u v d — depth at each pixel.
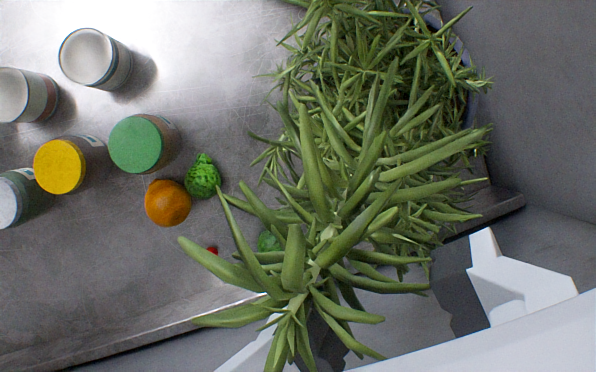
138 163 0.548
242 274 0.078
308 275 0.079
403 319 0.454
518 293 0.062
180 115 0.657
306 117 0.097
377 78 0.144
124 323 0.665
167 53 0.642
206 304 0.631
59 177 0.544
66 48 0.536
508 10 0.506
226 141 0.667
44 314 0.688
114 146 0.543
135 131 0.542
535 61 0.493
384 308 0.495
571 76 0.435
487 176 0.699
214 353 0.529
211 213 0.681
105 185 0.665
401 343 0.411
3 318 0.685
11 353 0.687
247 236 0.689
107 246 0.678
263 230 0.689
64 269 0.679
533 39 0.479
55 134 0.648
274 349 0.074
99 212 0.670
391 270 0.594
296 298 0.077
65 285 0.683
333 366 0.099
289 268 0.064
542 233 0.517
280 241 0.076
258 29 0.645
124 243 0.679
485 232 0.088
